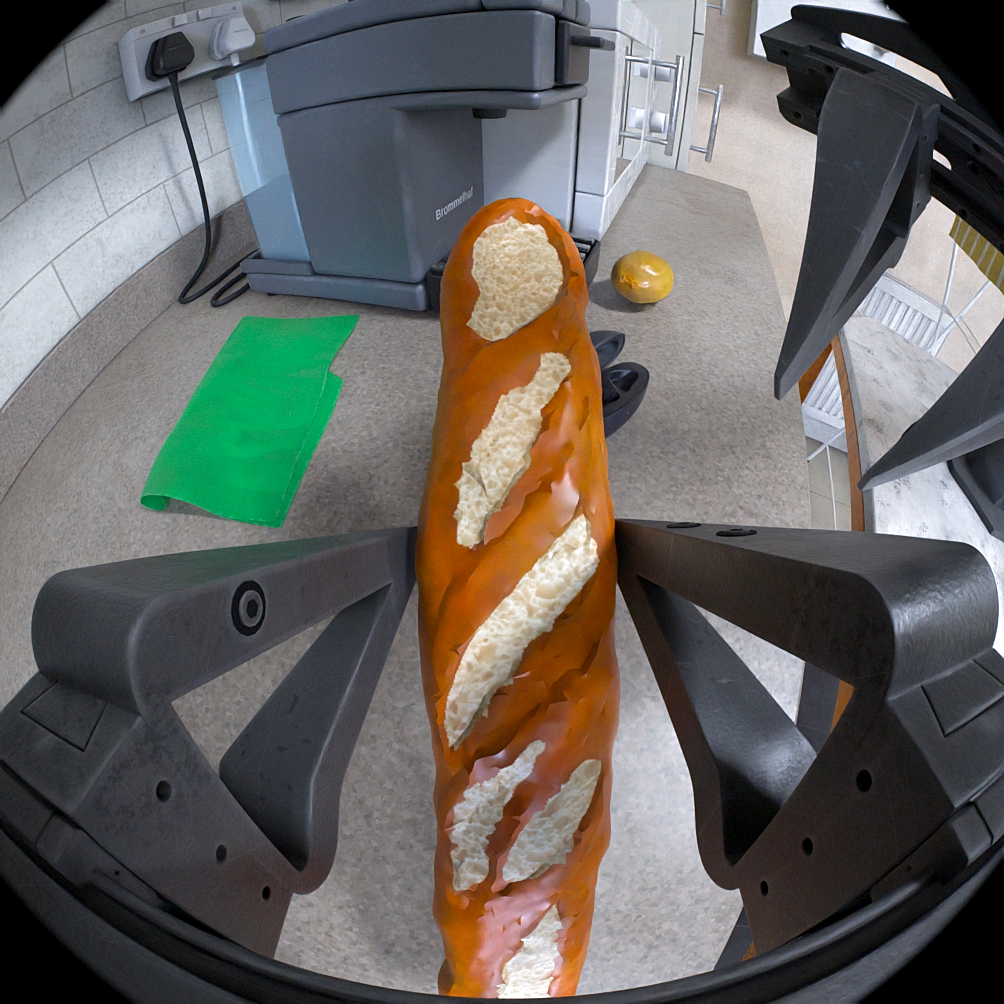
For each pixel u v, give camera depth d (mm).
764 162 845
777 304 355
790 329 65
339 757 59
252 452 251
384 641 81
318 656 71
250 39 237
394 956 108
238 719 166
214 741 159
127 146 236
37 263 210
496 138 324
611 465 244
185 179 327
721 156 893
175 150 293
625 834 140
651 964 101
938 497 285
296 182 251
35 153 142
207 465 233
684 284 363
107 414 289
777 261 1061
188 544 218
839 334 445
